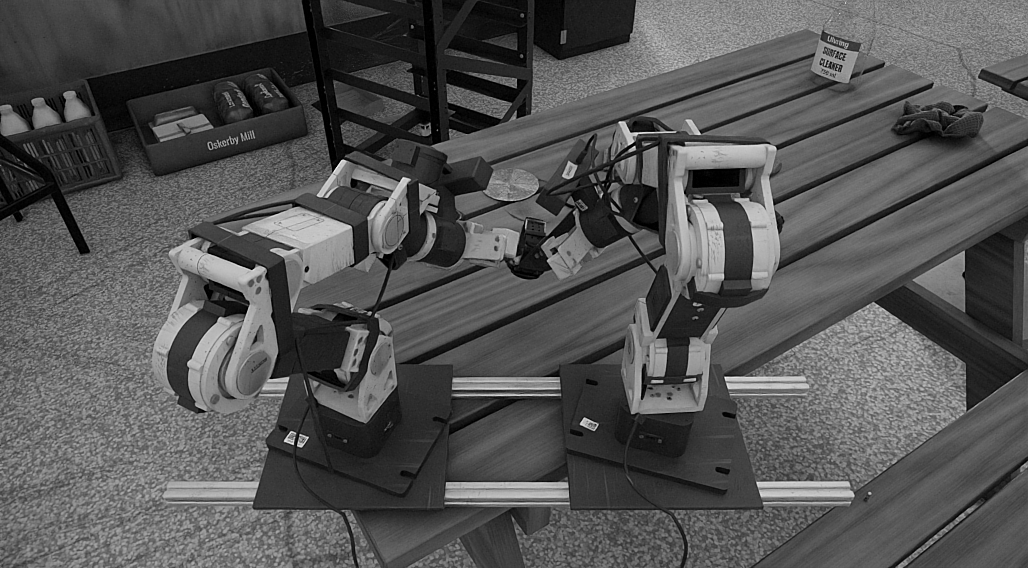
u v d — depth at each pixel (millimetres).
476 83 2540
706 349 739
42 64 2657
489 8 2333
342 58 3251
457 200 1235
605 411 847
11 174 2444
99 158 2605
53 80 2705
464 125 2689
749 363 962
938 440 1222
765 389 894
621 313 1024
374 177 718
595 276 1087
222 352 538
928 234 1160
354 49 3256
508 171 1296
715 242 544
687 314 666
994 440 1222
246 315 544
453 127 2727
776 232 565
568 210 1212
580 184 832
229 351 549
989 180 1277
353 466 791
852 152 1350
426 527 774
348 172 720
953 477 1167
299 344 610
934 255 1122
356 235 643
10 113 2535
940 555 1067
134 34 2758
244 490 789
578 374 902
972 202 1226
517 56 2377
